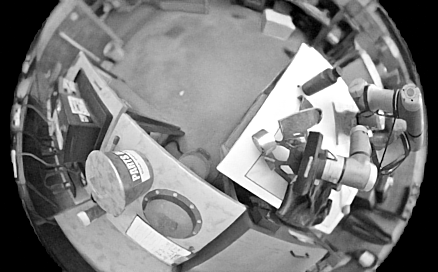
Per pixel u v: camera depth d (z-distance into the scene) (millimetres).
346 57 608
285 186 359
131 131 365
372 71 362
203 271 292
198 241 349
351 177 131
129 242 328
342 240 539
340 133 349
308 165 178
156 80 1251
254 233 301
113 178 194
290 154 269
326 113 368
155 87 1248
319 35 943
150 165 354
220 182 1206
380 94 101
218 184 1206
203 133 1225
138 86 1251
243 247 299
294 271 282
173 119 1232
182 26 1284
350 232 516
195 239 349
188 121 1230
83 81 374
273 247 297
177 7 1211
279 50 1260
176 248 342
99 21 553
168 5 1171
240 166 364
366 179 100
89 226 215
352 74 600
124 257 225
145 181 304
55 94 179
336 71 195
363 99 178
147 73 1256
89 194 355
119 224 350
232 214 354
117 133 366
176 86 1245
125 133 365
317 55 382
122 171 223
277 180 360
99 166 195
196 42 1268
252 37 1268
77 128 226
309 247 292
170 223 303
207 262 296
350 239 434
